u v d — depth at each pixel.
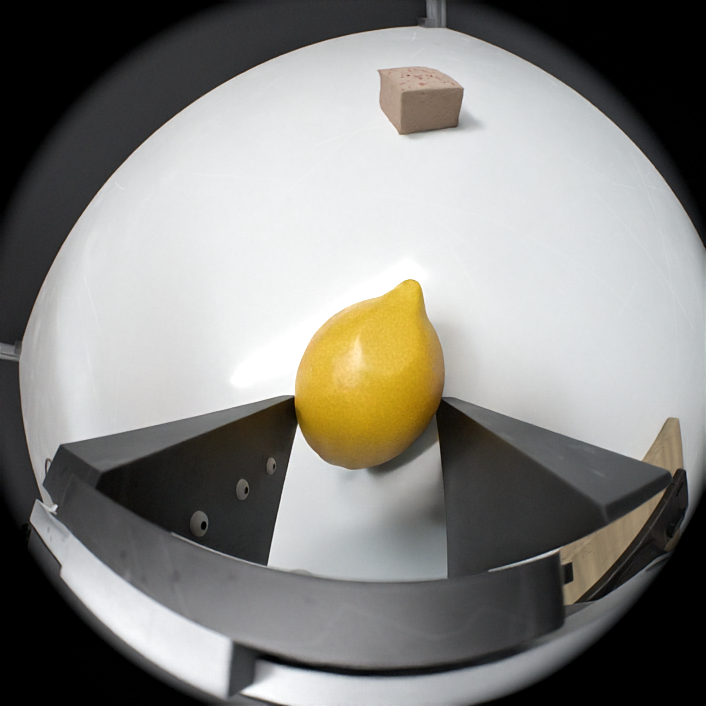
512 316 0.135
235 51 0.184
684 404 0.092
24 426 0.250
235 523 0.056
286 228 0.164
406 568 0.125
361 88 0.181
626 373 0.115
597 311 0.125
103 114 0.138
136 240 0.196
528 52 0.141
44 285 0.268
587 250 0.130
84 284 0.213
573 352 0.126
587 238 0.130
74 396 0.193
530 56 0.147
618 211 0.125
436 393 0.088
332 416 0.084
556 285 0.132
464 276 0.143
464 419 0.073
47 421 0.211
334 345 0.085
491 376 0.134
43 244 0.219
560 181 0.138
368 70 0.187
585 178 0.134
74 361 0.199
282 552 0.138
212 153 0.195
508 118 0.152
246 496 0.062
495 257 0.141
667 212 0.108
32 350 0.253
